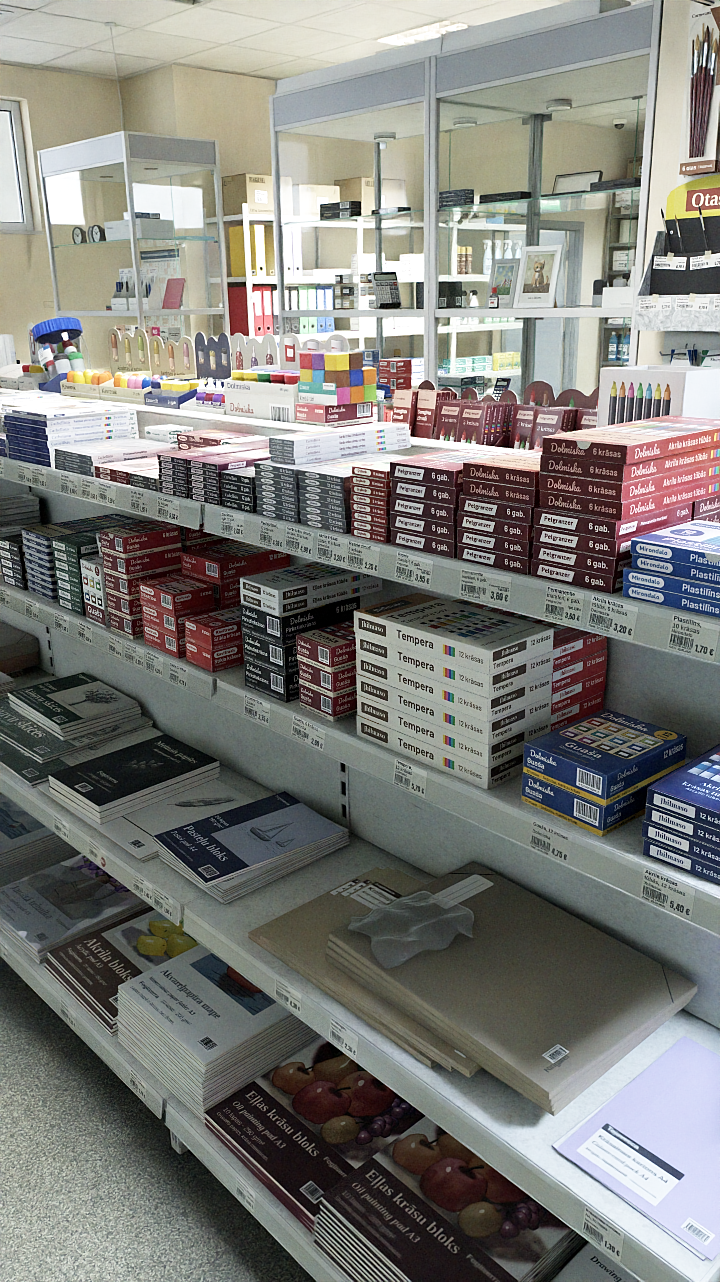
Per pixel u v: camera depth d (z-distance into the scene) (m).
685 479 1.161
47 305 7.080
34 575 2.243
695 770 1.189
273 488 1.517
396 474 1.316
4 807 2.773
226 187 6.815
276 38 6.013
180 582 1.884
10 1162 1.948
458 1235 1.519
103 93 7.020
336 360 1.869
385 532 1.357
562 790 1.246
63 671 2.877
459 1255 1.488
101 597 2.009
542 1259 1.486
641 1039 1.409
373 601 1.828
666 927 1.511
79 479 1.938
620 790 1.217
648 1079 1.386
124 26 5.689
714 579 1.023
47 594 2.210
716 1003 1.477
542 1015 1.392
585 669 1.435
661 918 1.514
